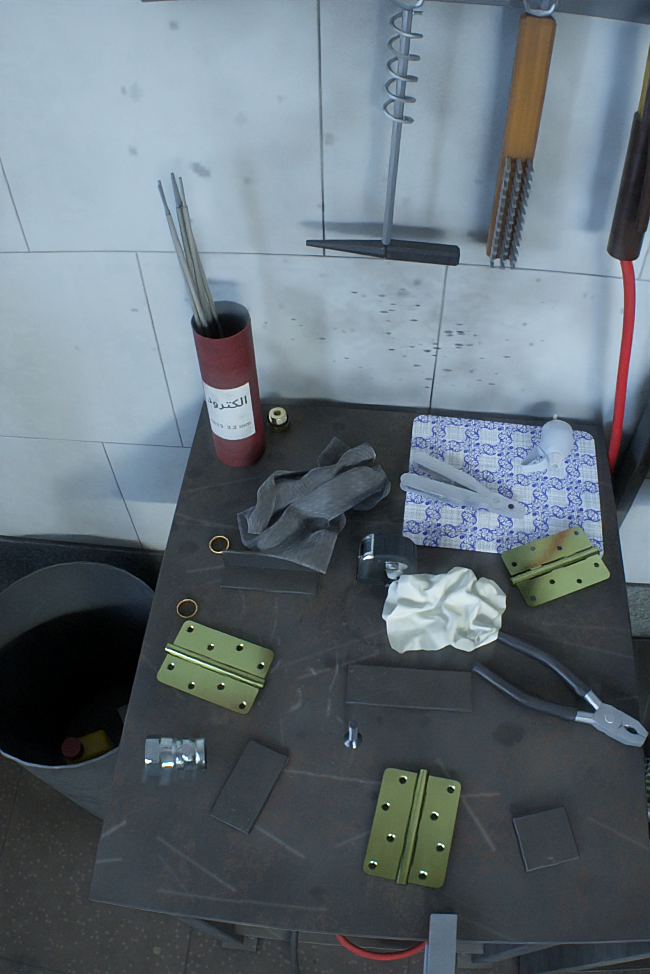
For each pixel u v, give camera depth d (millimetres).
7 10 586
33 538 1319
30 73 639
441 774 682
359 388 946
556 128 647
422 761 690
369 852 636
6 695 1250
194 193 741
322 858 637
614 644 757
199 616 784
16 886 1308
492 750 695
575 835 642
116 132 689
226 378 785
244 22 595
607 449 990
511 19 571
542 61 548
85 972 1215
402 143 678
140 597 1251
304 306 849
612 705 717
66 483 1170
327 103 653
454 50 600
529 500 864
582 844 637
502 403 942
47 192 748
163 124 680
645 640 1379
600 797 662
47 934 1255
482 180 701
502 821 653
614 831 642
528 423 937
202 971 1227
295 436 928
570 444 876
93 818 1399
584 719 698
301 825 656
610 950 792
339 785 678
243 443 869
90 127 685
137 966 1228
